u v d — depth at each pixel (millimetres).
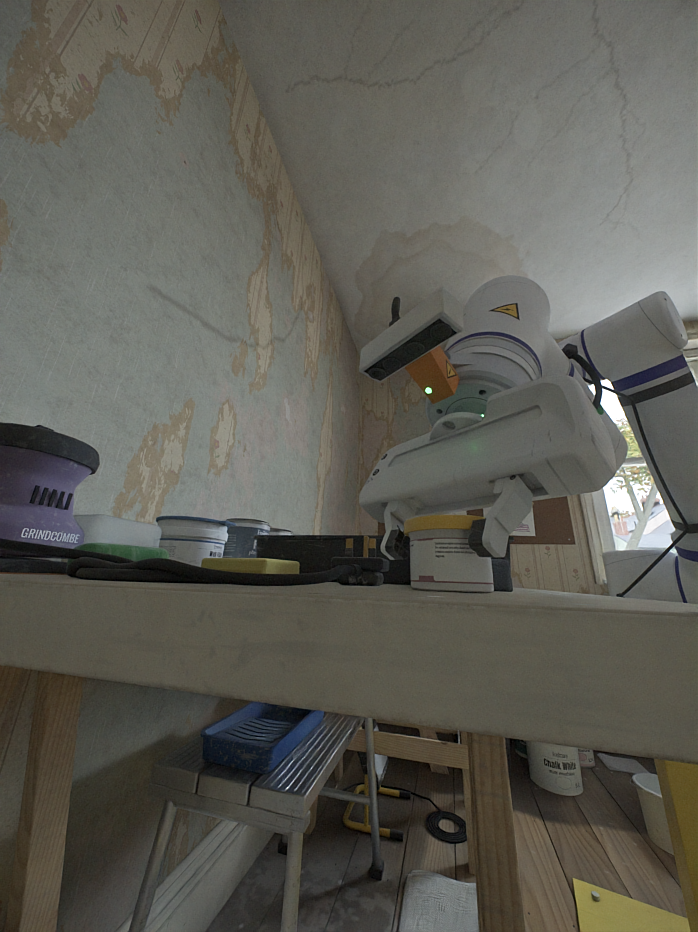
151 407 739
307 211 1684
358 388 2660
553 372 333
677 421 692
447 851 1041
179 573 194
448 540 212
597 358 756
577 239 1776
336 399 2074
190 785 577
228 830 883
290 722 786
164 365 781
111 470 642
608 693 91
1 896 457
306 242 1721
